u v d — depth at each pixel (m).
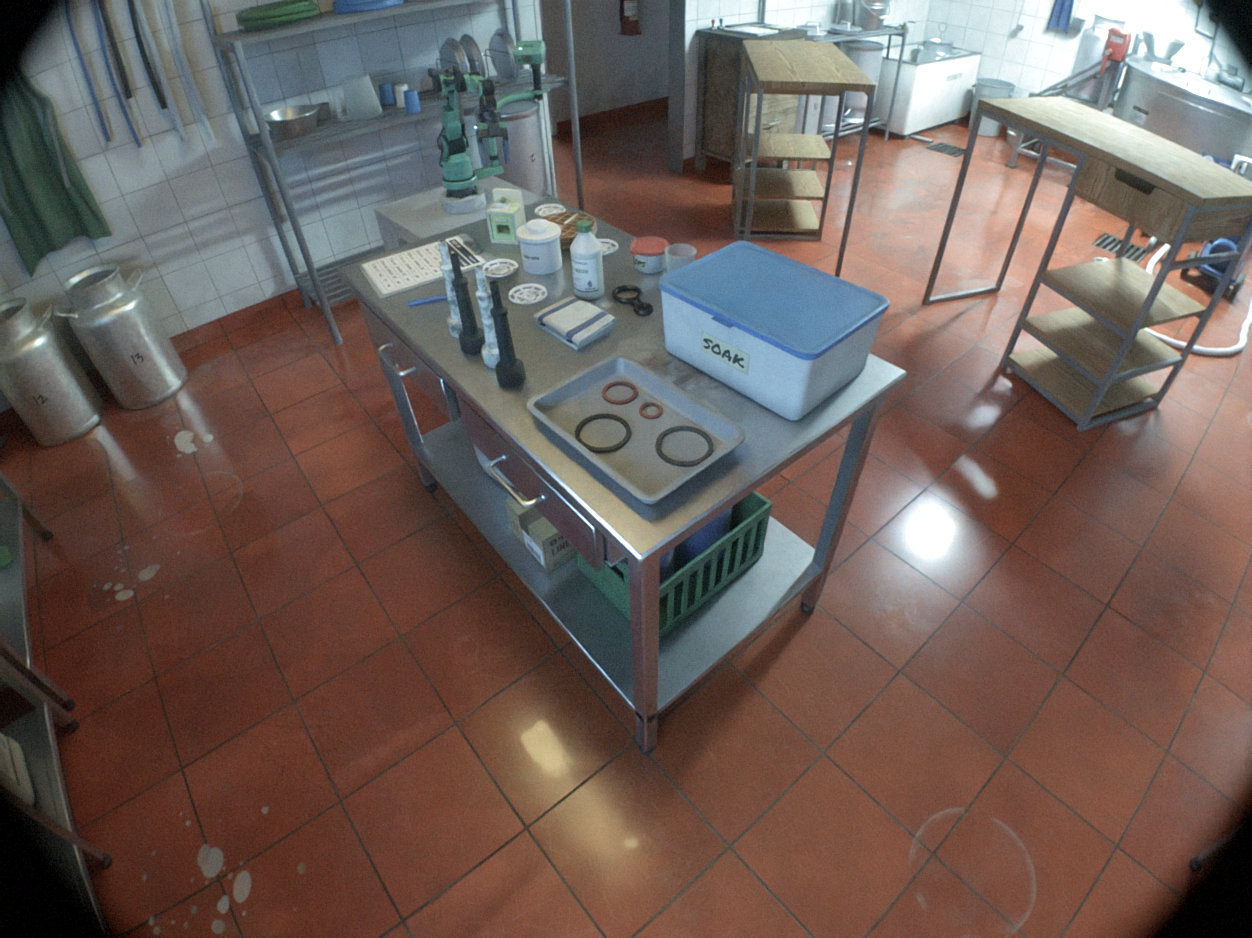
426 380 1.422
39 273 2.333
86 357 2.631
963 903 1.229
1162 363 2.242
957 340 2.815
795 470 2.227
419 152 3.193
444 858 1.342
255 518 2.116
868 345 1.164
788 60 2.886
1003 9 4.786
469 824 1.399
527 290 1.486
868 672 1.656
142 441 2.438
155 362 2.544
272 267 3.012
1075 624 1.725
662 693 1.404
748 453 1.065
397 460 2.317
